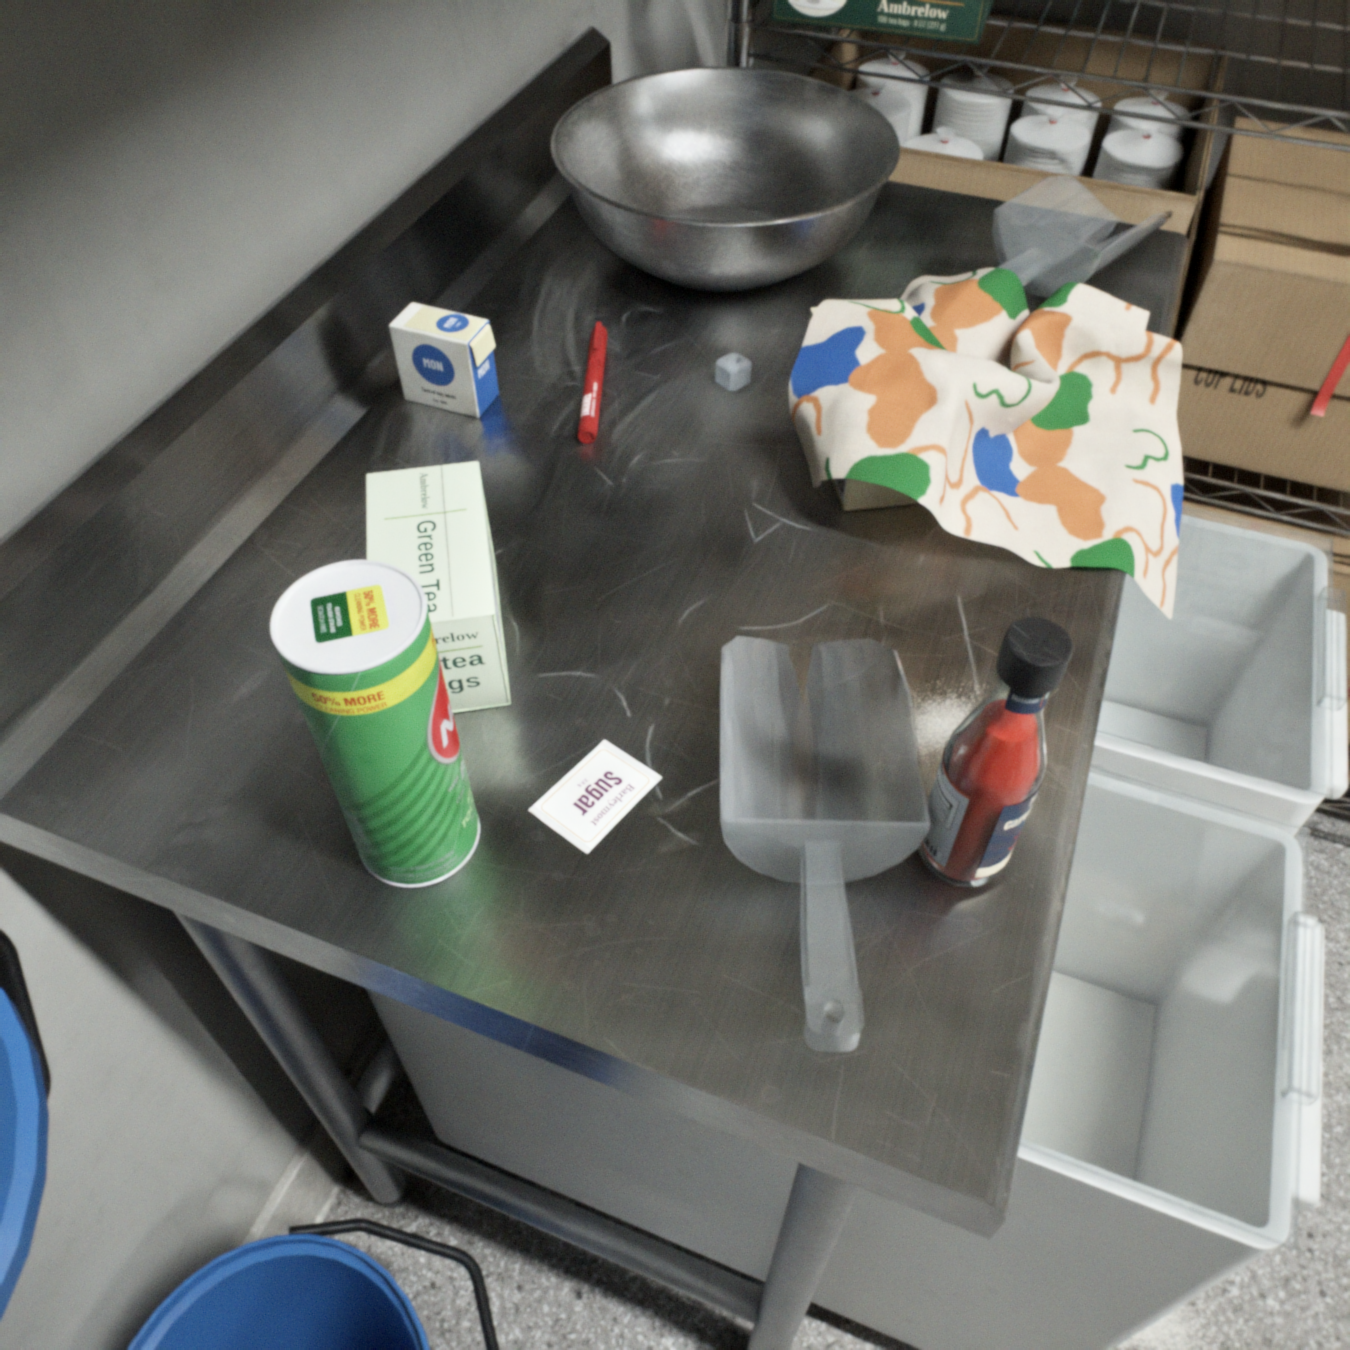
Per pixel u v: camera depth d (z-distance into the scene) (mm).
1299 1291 1285
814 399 762
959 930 579
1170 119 1023
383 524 663
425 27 893
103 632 691
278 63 752
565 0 1091
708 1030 544
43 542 636
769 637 712
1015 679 482
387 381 888
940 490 723
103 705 677
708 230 863
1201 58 1337
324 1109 1068
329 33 790
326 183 833
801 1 1084
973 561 757
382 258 856
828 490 805
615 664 698
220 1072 1052
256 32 726
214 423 732
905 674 692
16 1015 504
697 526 781
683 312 957
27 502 661
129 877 622
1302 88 1366
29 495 661
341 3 793
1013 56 1410
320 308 802
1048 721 668
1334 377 1157
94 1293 960
